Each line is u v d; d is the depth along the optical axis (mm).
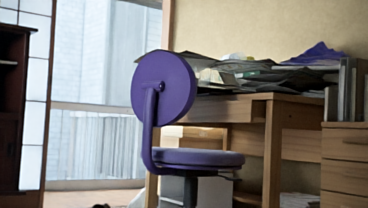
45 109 3209
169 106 1962
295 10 2731
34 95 3182
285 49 2767
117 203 3652
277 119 1968
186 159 1948
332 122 1946
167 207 2706
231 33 3161
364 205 1812
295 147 2572
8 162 2205
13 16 3122
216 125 2942
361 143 1839
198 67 2587
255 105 1971
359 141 1804
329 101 1996
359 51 2380
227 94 2200
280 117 1978
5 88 2437
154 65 2040
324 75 2305
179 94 1936
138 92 2111
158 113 2000
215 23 3306
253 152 2823
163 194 2693
